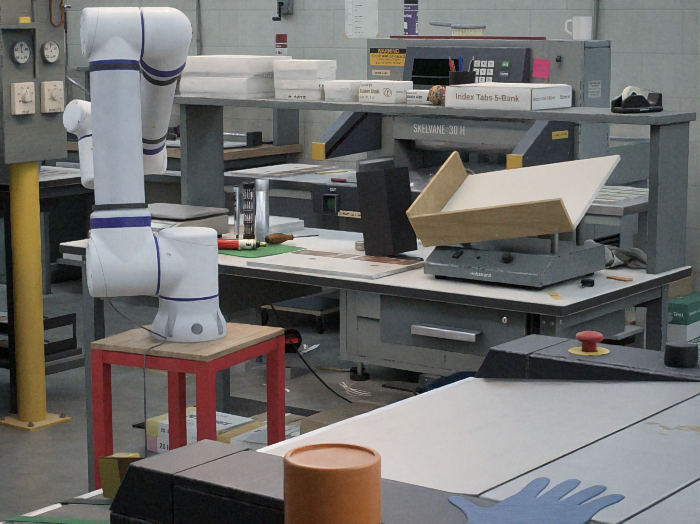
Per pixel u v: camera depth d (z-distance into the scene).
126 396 6.757
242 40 8.922
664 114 4.327
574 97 6.470
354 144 6.920
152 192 9.490
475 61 6.675
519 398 2.144
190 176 5.387
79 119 4.576
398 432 1.992
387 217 4.635
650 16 7.419
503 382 2.283
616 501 1.596
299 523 1.464
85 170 4.579
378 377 7.099
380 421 2.078
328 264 4.484
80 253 4.937
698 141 7.355
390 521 1.540
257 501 1.631
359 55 8.451
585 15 7.621
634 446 1.803
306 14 8.628
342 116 6.897
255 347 4.209
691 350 2.197
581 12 7.632
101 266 4.078
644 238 6.048
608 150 6.699
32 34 6.052
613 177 7.044
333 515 1.450
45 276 9.176
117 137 4.099
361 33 8.422
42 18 6.085
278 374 4.328
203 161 5.433
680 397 2.036
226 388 5.564
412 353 6.809
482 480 1.685
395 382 6.640
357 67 8.469
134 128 4.123
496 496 1.618
